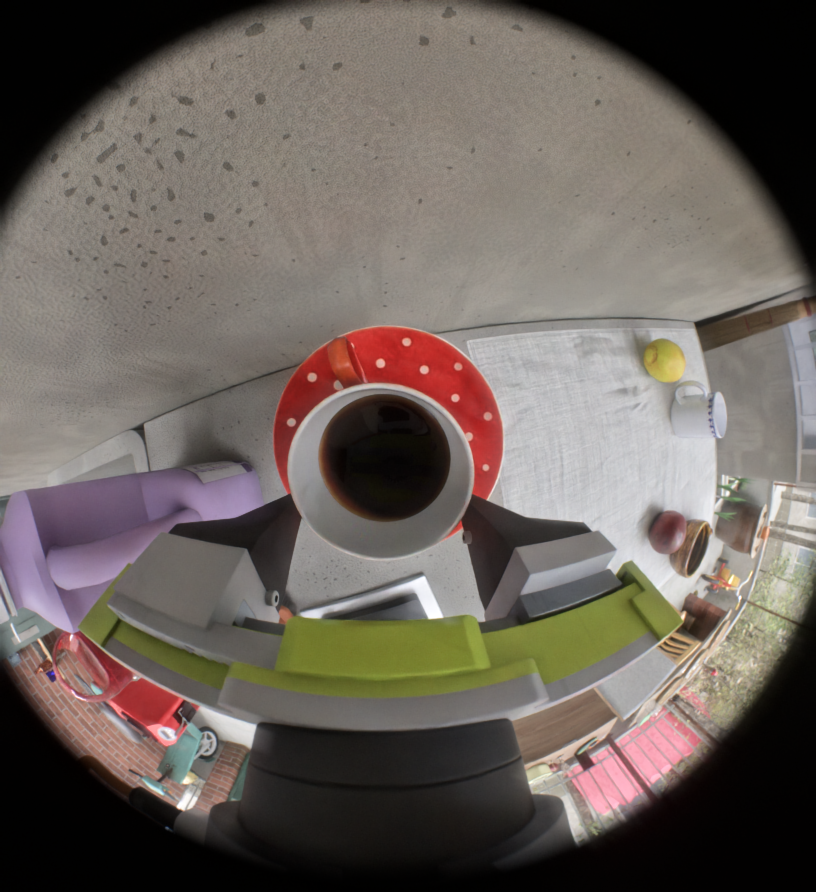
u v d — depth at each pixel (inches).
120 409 8.02
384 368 6.18
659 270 5.44
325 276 5.52
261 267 4.42
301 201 3.04
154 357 5.87
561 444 11.26
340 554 11.10
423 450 5.10
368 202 3.44
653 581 11.44
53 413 4.65
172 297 3.99
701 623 32.25
